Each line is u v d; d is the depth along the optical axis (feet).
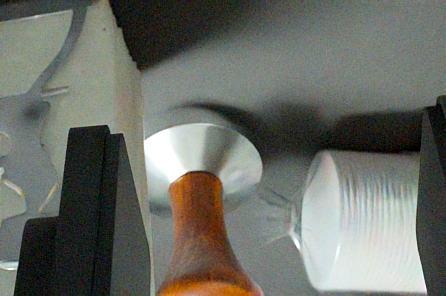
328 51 1.297
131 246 0.452
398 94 1.359
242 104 1.345
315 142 1.406
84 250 0.395
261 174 1.386
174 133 1.312
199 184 1.312
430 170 0.445
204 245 1.221
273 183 1.455
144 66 1.284
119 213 0.425
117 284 0.404
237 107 1.347
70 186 0.421
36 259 0.429
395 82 1.344
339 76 1.327
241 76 1.311
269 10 1.243
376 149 1.427
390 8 1.259
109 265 0.394
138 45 1.260
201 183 1.314
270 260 1.573
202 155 1.321
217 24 1.250
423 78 1.344
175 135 1.313
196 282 1.147
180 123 1.313
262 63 1.300
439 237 0.436
